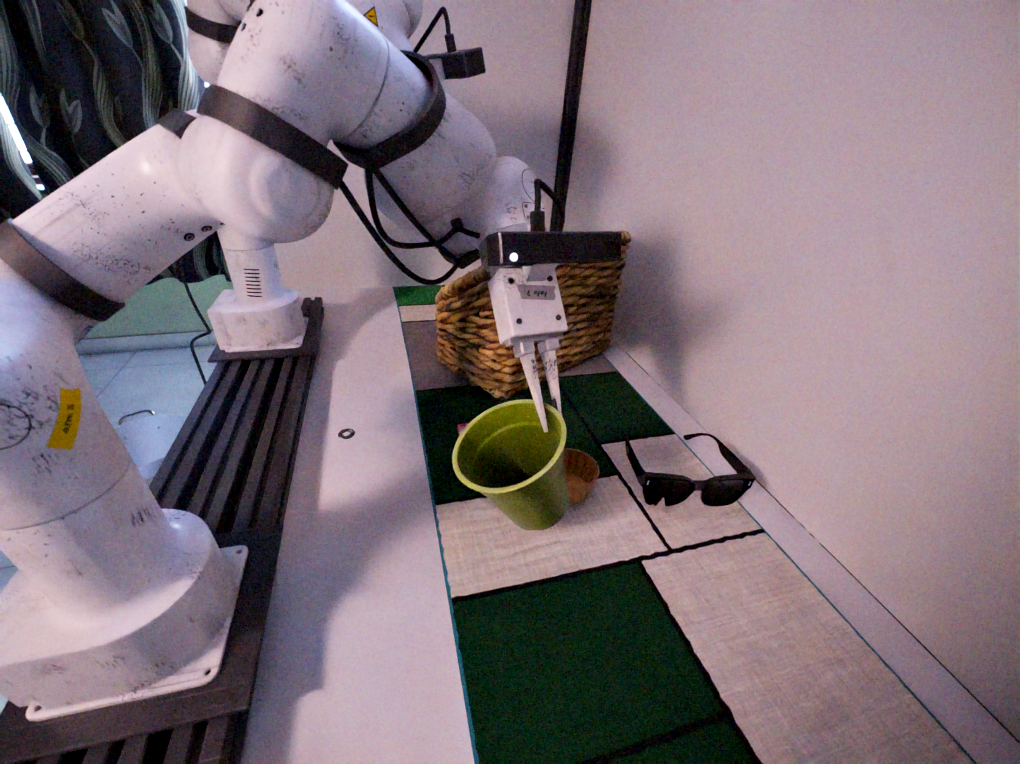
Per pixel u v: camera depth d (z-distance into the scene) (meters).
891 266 0.430
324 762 0.329
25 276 0.279
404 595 0.448
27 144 1.624
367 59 0.265
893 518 0.451
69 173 1.732
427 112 0.300
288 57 0.239
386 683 0.378
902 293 0.423
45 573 0.261
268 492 0.502
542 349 0.445
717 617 0.447
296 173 0.262
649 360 0.863
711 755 0.346
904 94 0.403
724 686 0.391
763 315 0.589
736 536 0.538
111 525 0.273
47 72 1.531
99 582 0.280
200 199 0.278
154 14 1.530
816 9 0.473
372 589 0.451
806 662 0.412
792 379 0.555
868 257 0.451
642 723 0.363
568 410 0.747
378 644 0.405
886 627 0.447
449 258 0.474
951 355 0.389
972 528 0.385
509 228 0.414
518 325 0.418
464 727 0.354
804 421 0.543
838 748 0.354
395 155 0.315
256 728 0.343
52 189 1.717
